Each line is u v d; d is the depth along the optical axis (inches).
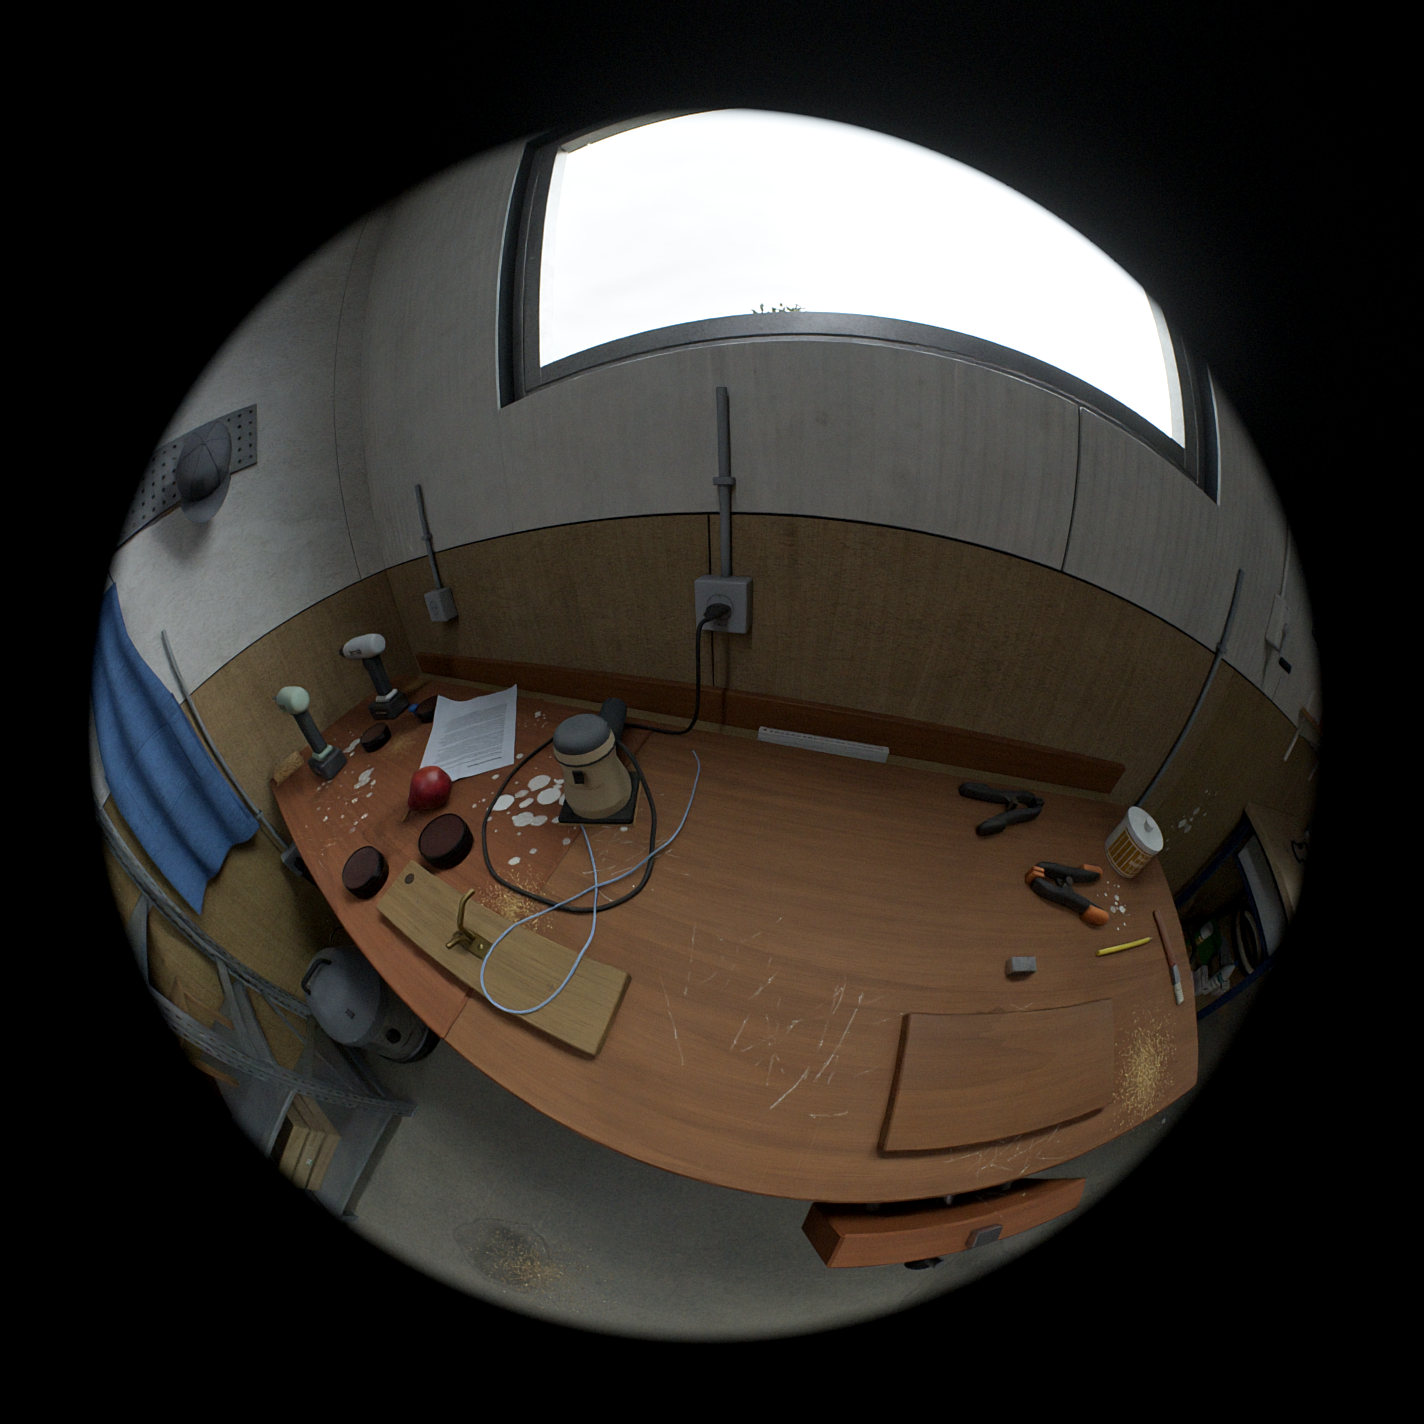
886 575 18.28
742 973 11.80
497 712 27.23
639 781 20.25
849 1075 8.03
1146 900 8.80
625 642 27.27
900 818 17.41
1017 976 9.28
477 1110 20.82
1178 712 11.87
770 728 25.01
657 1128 6.88
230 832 13.56
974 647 18.43
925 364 10.13
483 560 26.81
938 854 15.26
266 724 19.78
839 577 19.39
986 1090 5.58
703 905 14.34
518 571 26.41
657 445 17.74
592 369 16.45
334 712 29.06
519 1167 15.67
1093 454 8.20
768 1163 5.64
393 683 34.12
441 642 35.72
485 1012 9.71
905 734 22.79
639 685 28.20
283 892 20.29
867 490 15.86
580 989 10.55
